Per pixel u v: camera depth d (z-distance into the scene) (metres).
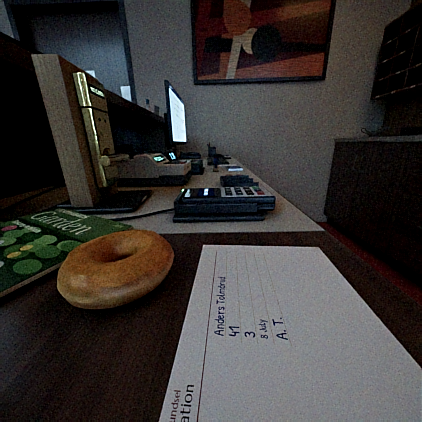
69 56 1.821
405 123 1.651
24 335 0.140
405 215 1.232
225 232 0.295
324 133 1.914
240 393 0.104
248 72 1.749
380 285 0.178
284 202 0.428
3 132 0.538
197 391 0.105
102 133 0.399
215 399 0.102
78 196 0.384
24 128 0.597
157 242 0.194
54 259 0.213
